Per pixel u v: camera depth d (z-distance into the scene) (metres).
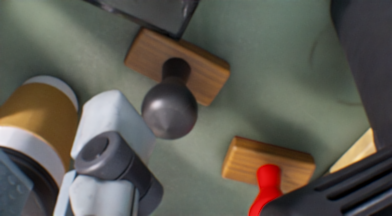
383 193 0.160
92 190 0.109
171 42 0.325
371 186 0.153
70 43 0.345
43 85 0.339
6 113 0.304
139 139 0.131
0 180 0.147
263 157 0.367
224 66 0.336
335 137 0.377
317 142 0.379
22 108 0.309
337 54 0.342
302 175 0.374
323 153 0.385
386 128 0.204
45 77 0.353
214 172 0.398
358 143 0.372
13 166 0.153
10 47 0.348
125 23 0.336
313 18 0.329
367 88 0.234
